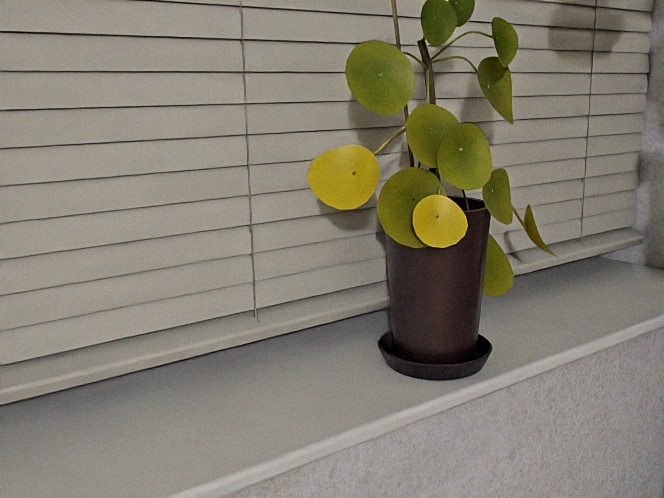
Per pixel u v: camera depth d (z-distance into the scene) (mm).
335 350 544
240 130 466
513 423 530
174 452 393
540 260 671
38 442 407
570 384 567
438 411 456
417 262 467
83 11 395
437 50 560
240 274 486
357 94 417
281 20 471
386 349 523
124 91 416
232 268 482
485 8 582
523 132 638
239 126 465
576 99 677
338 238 533
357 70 425
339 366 512
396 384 478
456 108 582
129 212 433
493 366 506
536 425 549
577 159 697
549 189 677
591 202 723
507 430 527
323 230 523
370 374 496
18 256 397
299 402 453
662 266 772
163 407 449
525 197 657
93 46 402
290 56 480
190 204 456
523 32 616
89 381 426
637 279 729
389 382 482
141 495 351
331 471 427
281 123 484
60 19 388
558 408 563
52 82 392
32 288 405
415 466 472
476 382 479
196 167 452
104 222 424
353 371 502
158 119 432
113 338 439
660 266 774
